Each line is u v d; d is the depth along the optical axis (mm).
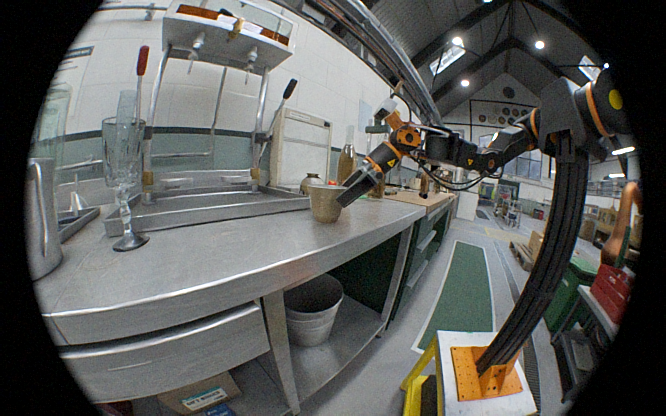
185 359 124
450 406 192
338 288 777
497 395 157
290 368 316
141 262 127
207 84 537
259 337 215
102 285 66
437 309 1125
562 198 153
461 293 1287
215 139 649
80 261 65
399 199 887
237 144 735
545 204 7060
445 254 2171
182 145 543
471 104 10140
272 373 501
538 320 170
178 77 427
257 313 172
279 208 419
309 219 390
